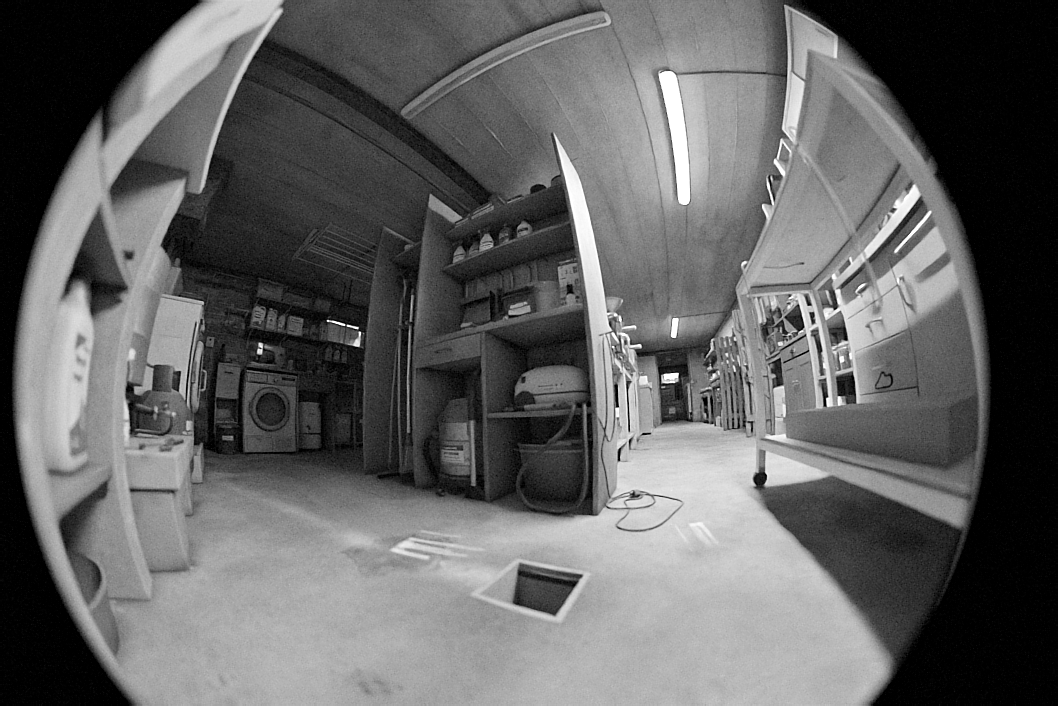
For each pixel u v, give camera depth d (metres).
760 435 0.843
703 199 1.663
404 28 0.490
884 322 0.310
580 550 0.656
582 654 0.277
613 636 0.306
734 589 0.318
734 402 3.249
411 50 0.641
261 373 2.187
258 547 0.493
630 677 0.207
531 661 0.275
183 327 0.815
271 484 1.142
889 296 0.252
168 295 0.706
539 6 0.411
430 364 1.421
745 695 0.090
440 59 0.733
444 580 0.526
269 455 2.096
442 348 1.385
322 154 1.223
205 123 0.134
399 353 1.886
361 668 0.225
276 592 0.342
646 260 2.836
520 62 0.782
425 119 1.152
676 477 1.290
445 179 1.724
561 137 1.335
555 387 1.226
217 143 0.678
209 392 1.996
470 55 0.727
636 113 1.033
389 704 0.170
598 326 1.125
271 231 1.834
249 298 2.436
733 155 1.087
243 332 2.393
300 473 1.521
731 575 0.365
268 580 0.371
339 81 0.706
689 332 5.504
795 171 0.255
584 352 1.422
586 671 0.239
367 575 0.506
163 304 0.684
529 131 1.300
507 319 1.189
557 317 1.097
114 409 0.144
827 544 0.270
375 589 0.454
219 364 1.935
